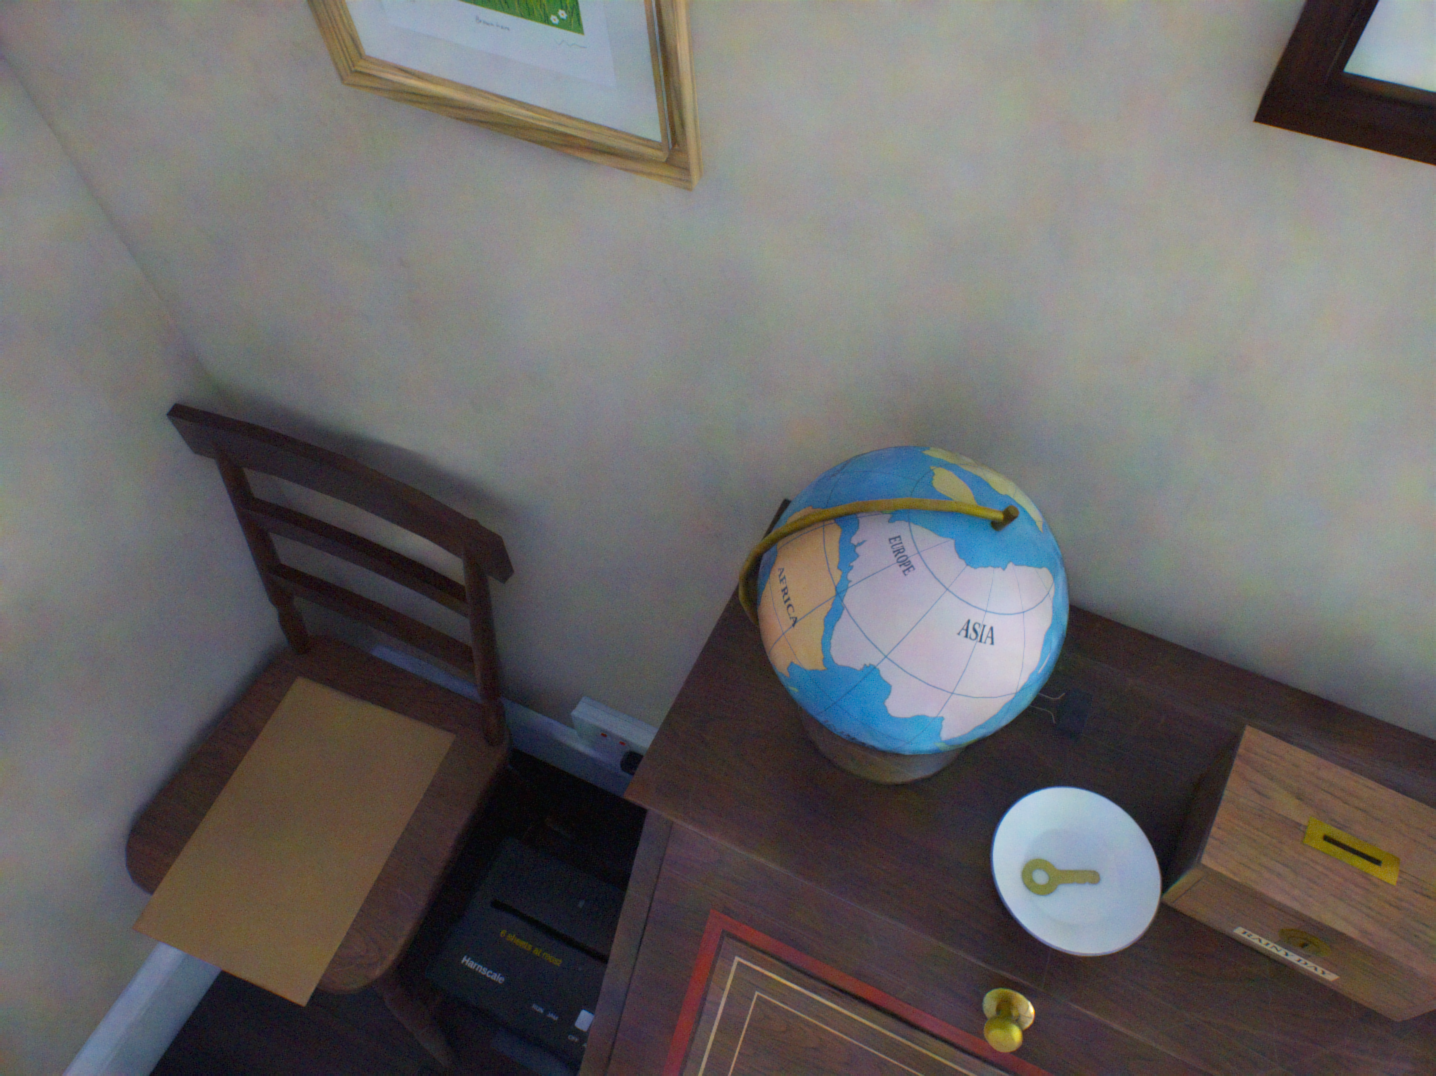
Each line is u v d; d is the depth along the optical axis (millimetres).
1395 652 771
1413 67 468
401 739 1470
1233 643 843
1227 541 757
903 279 699
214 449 1269
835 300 740
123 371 1189
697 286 791
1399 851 657
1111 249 613
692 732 799
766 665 827
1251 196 553
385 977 1329
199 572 1408
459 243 877
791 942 787
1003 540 605
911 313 719
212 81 854
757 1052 828
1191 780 771
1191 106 531
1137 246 605
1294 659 826
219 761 1460
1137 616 870
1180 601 831
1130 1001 695
